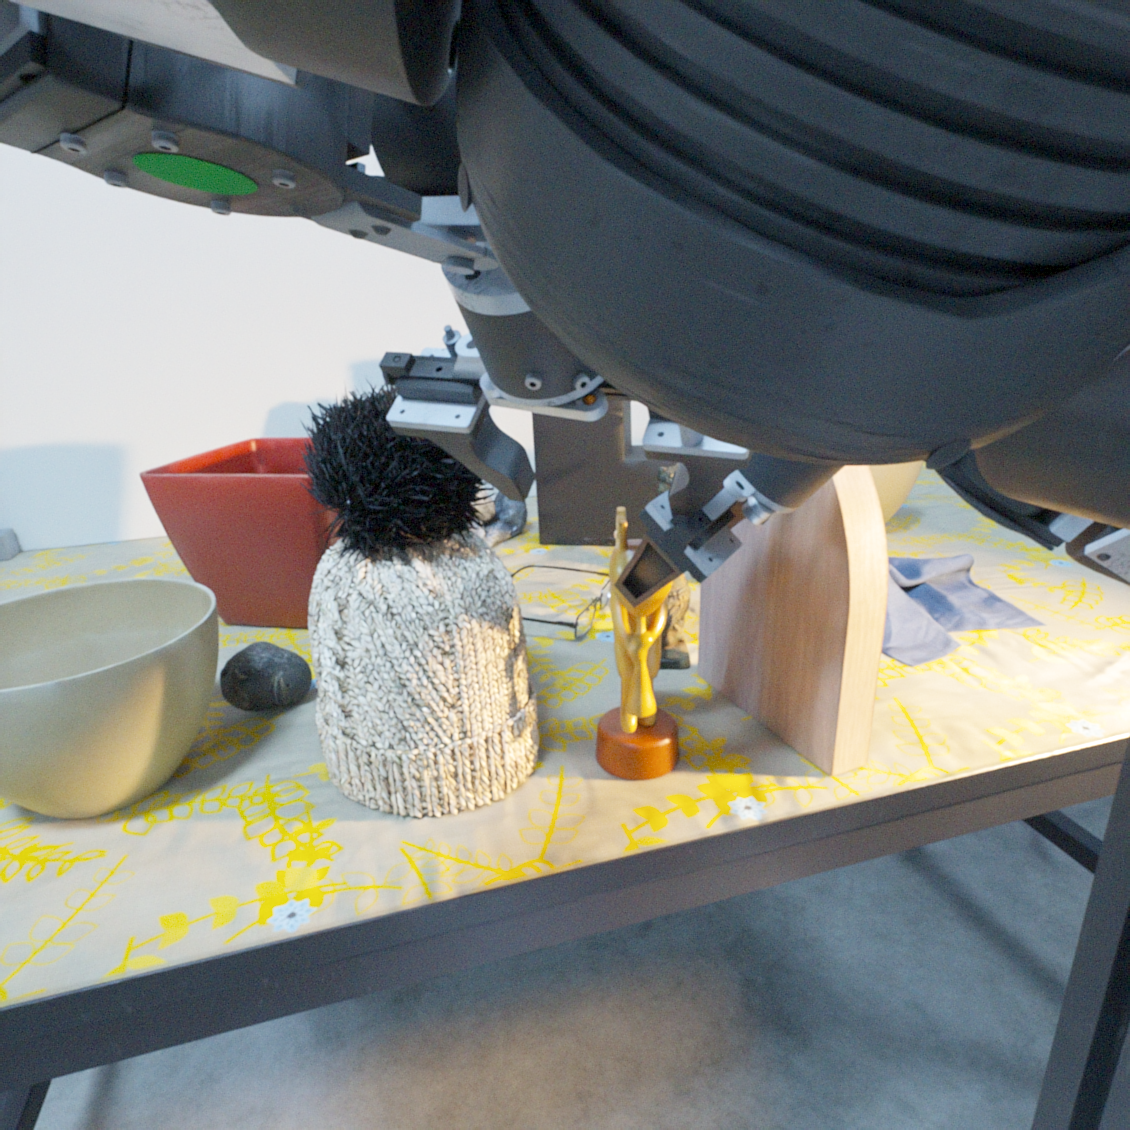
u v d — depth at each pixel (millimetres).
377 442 435
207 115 149
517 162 87
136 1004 391
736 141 71
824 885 1542
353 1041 1253
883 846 533
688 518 356
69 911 427
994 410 91
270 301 1056
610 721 542
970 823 552
